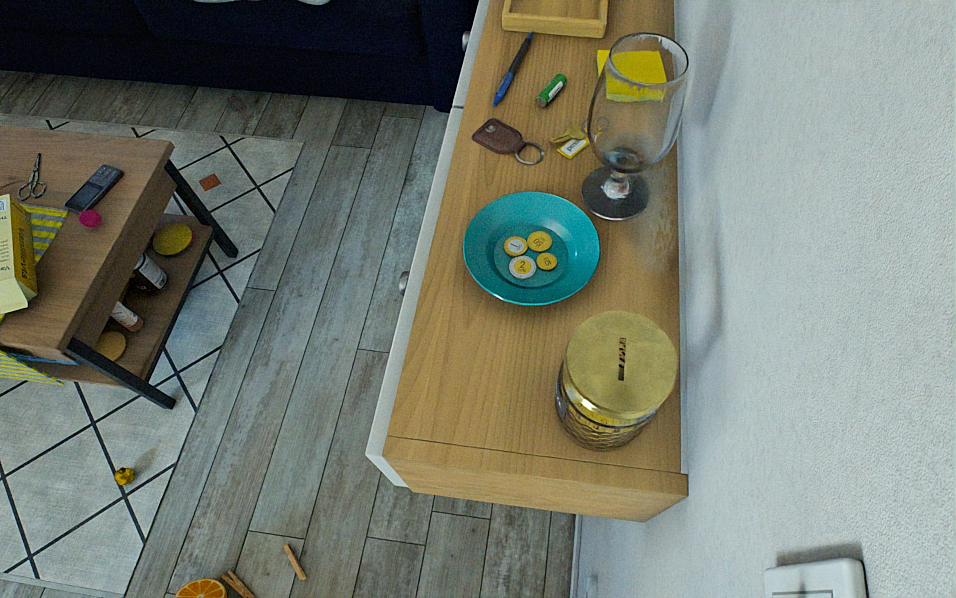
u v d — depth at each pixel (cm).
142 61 167.6
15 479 129.0
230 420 136.2
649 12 74.8
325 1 139.2
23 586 118.8
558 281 53.8
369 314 149.8
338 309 150.5
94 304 109.5
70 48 166.6
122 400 138.1
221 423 135.9
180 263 138.7
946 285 18.8
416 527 124.6
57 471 129.9
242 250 159.0
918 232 20.6
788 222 32.3
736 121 44.3
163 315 131.8
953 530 17.2
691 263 53.6
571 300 54.1
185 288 136.8
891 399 21.0
